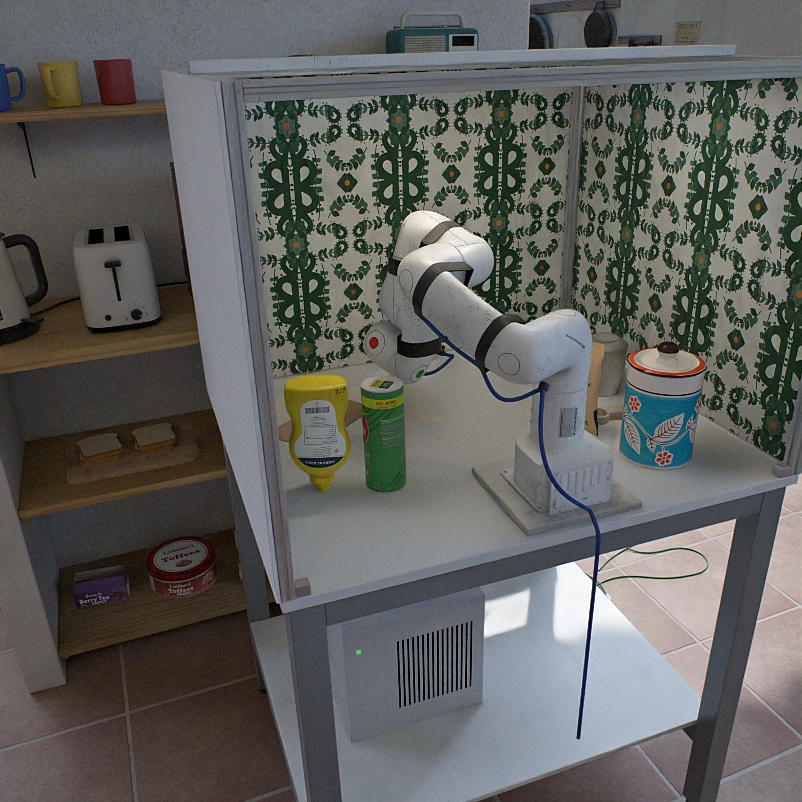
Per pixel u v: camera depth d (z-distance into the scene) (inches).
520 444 46.03
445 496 47.45
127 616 80.57
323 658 41.64
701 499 46.48
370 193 61.53
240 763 68.26
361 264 63.65
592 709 61.07
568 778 66.02
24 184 72.15
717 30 173.91
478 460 51.43
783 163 45.80
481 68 59.86
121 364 82.21
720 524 99.89
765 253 48.32
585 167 65.45
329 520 45.37
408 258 43.21
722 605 54.56
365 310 65.40
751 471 49.21
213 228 37.01
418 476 49.73
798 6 153.54
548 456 44.62
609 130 61.39
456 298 41.16
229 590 84.09
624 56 45.39
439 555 42.00
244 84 28.66
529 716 60.61
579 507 44.96
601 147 62.80
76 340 65.58
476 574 43.06
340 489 48.51
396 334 52.08
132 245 65.15
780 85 45.01
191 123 38.67
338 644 56.11
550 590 74.49
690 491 47.24
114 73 65.92
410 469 50.57
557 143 65.39
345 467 51.03
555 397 43.43
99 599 81.93
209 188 35.73
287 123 57.24
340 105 58.04
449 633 57.61
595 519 43.17
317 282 62.96
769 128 46.33
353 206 61.48
